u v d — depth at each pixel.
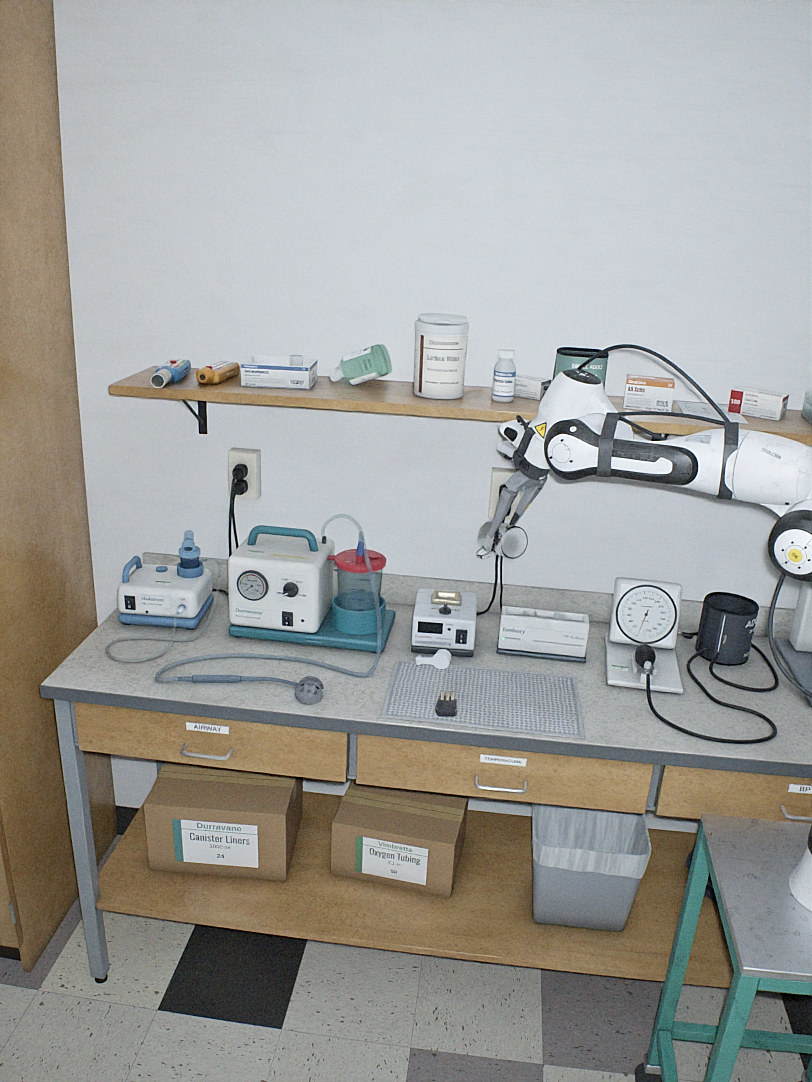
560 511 2.111
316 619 1.963
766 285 1.878
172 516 2.239
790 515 1.253
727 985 1.876
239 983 2.128
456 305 1.974
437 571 2.204
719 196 1.828
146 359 2.104
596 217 1.873
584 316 1.948
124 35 1.855
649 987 2.166
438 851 2.047
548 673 1.919
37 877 2.127
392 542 2.191
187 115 1.899
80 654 1.902
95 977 2.091
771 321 1.902
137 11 1.835
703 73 1.750
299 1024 2.026
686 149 1.804
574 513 2.109
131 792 2.567
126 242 2.012
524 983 2.167
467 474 2.107
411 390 1.944
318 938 1.965
